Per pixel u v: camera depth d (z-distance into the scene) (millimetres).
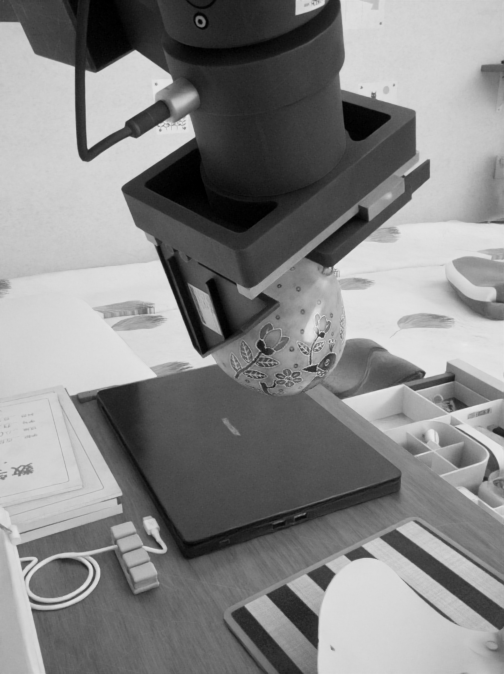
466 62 2436
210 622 538
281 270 259
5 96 1865
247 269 246
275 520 628
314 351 343
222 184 262
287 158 246
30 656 442
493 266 1823
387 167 277
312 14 218
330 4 234
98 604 560
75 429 770
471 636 506
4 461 707
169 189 289
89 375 1199
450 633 512
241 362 345
